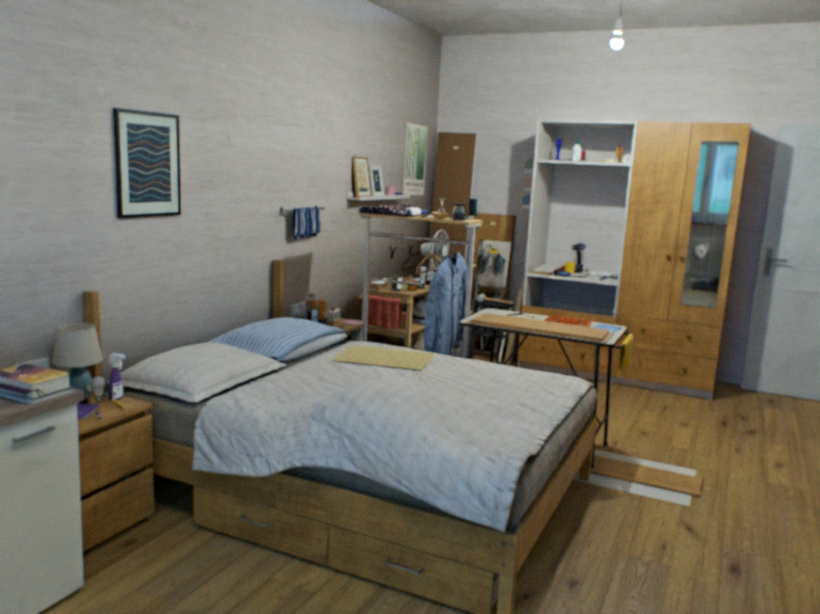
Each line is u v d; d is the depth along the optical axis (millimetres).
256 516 2982
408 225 6238
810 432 4752
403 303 5119
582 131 5980
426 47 6107
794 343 5433
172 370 3260
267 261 4440
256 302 4392
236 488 3003
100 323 3329
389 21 5461
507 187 6331
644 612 2704
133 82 3325
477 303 6141
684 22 5357
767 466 4148
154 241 3567
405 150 5994
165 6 3442
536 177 5653
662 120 5705
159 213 3550
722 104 5507
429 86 6262
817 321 5344
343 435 2682
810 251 5289
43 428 2415
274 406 3044
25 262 2943
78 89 3066
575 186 6078
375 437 2628
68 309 3160
